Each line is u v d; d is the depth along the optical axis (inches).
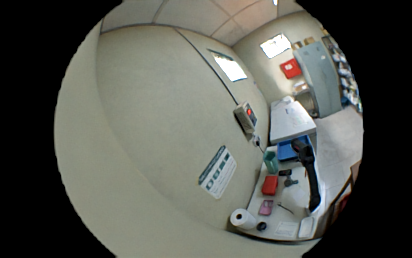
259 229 12.97
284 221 10.49
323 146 31.53
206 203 15.64
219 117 25.17
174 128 16.19
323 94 34.42
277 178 22.54
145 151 11.95
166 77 17.45
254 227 14.47
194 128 19.02
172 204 10.58
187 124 18.19
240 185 23.69
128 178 4.60
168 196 11.93
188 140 17.41
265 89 85.80
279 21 26.03
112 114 9.27
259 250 3.12
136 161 10.62
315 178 8.99
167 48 19.45
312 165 10.79
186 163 15.85
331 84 22.14
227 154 23.27
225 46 62.47
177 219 5.45
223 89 31.17
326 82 26.29
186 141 17.08
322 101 38.11
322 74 26.09
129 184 3.96
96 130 3.16
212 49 39.35
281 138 36.50
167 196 11.83
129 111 11.40
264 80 80.80
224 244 4.06
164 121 15.25
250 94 51.73
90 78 3.01
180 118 17.50
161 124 14.76
